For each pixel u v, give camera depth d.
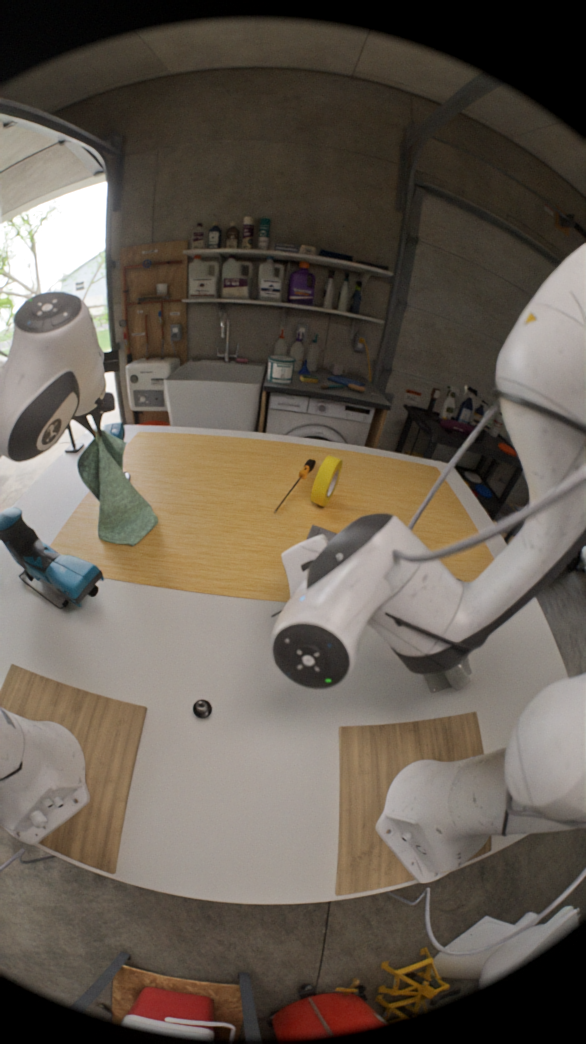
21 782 0.194
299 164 0.906
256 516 0.768
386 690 0.454
